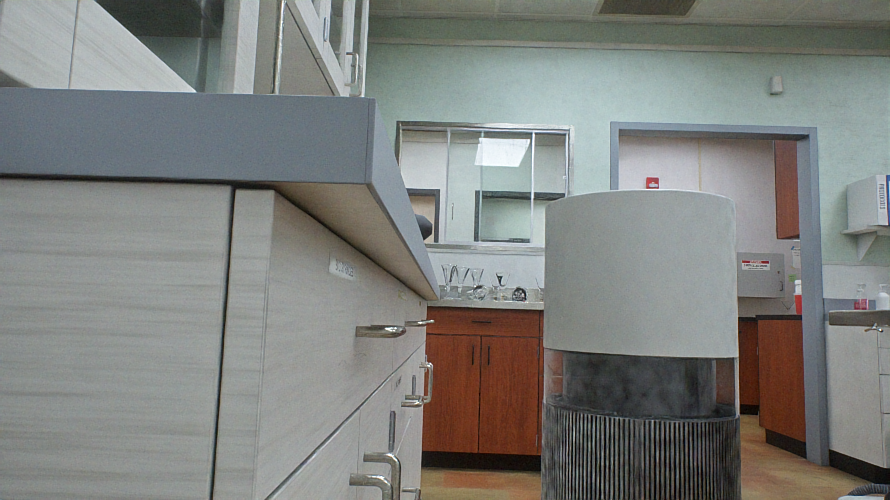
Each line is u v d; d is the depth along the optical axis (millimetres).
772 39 3924
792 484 3162
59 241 265
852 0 3590
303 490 341
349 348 484
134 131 263
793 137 3914
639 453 684
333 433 438
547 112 3895
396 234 424
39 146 263
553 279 771
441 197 6111
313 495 368
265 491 268
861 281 3742
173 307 261
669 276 684
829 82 3885
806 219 3840
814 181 3804
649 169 6107
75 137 263
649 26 3947
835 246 3769
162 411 256
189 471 253
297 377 319
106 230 265
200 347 259
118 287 262
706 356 681
